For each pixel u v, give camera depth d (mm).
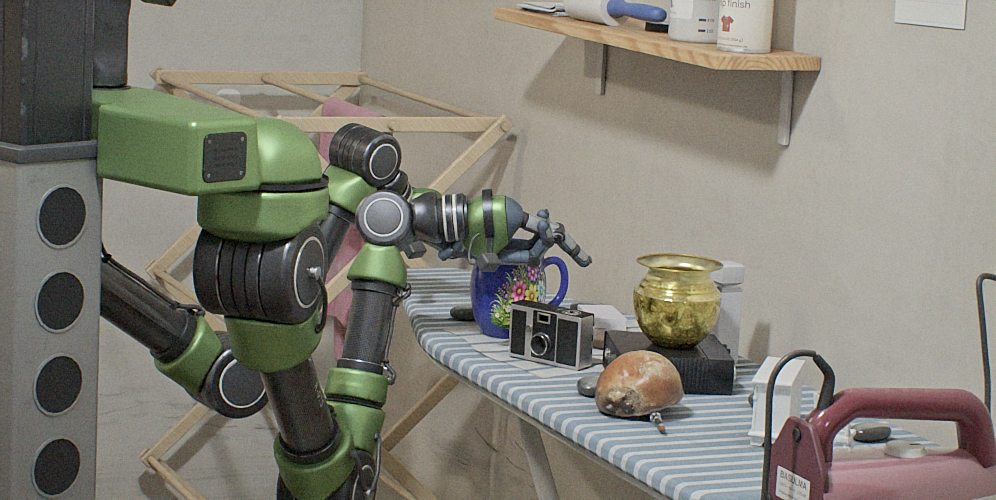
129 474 4333
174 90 4136
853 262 2833
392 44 4215
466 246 2934
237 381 3012
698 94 3178
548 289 3633
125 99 2548
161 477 4360
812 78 2910
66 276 2501
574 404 2695
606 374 2644
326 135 3837
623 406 2624
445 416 4027
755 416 2548
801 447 2237
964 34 2614
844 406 2243
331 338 4447
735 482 2401
